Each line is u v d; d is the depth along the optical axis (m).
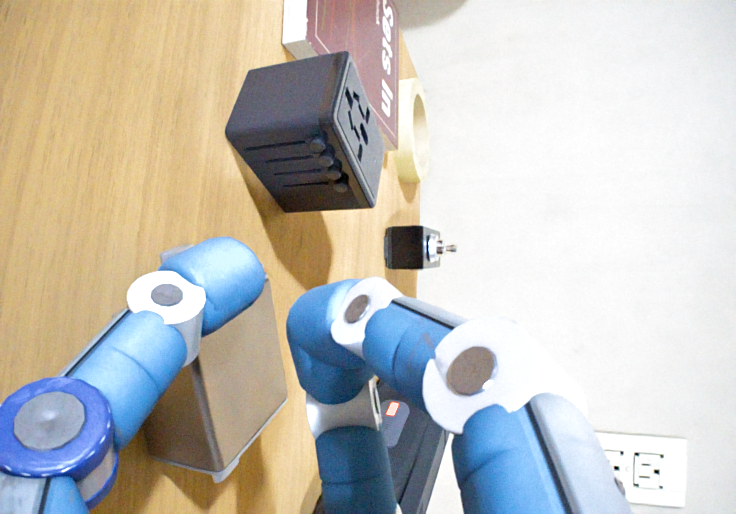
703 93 0.450
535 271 0.490
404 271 0.455
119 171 0.125
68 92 0.109
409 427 0.281
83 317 0.114
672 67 0.466
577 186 0.487
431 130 0.563
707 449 0.400
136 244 0.132
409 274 0.477
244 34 0.184
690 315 0.425
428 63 0.580
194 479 0.155
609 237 0.467
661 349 0.431
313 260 0.250
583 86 0.501
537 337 0.479
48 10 0.102
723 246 0.423
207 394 0.119
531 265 0.493
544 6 0.533
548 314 0.478
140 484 0.132
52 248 0.106
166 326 0.085
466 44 0.564
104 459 0.067
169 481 0.143
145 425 0.130
